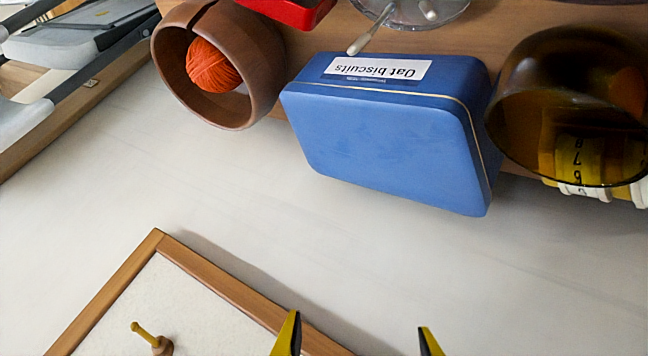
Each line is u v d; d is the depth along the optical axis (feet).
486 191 1.111
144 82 2.955
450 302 1.122
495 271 1.140
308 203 1.562
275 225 1.540
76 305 1.596
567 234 1.146
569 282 1.057
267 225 1.553
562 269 1.085
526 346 0.988
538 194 1.263
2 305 1.745
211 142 2.093
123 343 1.326
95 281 1.655
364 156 1.304
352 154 1.336
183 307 1.346
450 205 1.175
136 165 2.182
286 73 1.554
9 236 2.111
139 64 3.172
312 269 1.347
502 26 1.065
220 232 1.612
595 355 0.930
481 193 1.089
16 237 2.082
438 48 1.213
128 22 2.657
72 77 2.358
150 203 1.901
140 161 2.197
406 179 1.237
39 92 3.607
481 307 1.086
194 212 1.750
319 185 1.611
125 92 2.943
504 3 1.033
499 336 1.023
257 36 1.450
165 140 2.265
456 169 1.096
